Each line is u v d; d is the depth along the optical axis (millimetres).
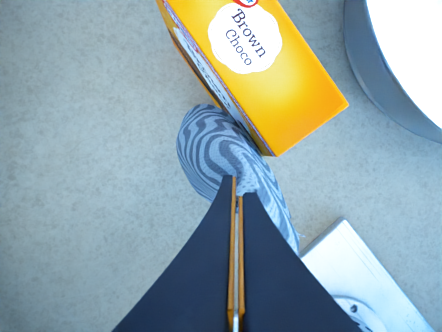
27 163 364
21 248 357
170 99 394
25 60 372
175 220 384
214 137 192
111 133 380
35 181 364
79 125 376
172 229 383
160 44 397
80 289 363
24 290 354
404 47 260
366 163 426
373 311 387
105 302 366
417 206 432
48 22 379
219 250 93
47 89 374
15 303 352
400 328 400
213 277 84
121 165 379
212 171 171
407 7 259
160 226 381
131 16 394
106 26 389
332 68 429
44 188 365
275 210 135
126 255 373
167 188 385
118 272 370
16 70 370
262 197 128
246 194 122
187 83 398
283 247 96
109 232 372
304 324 73
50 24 379
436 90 261
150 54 394
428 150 441
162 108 392
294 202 407
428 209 434
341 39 434
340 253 396
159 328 70
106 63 386
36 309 355
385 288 401
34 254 358
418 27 259
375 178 426
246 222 106
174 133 391
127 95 387
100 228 371
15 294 353
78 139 374
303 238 405
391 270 420
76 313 360
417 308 421
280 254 93
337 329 72
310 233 407
